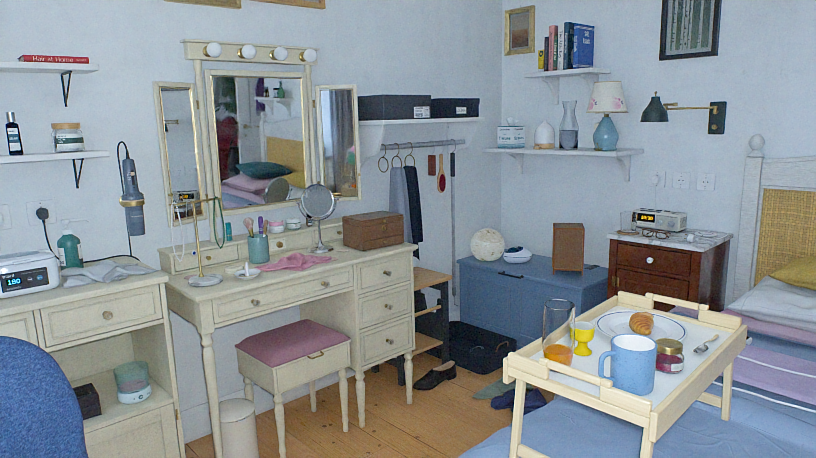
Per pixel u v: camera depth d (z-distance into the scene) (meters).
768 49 2.396
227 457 2.064
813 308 1.977
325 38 2.557
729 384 1.294
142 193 2.014
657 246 2.511
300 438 2.347
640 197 2.919
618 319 1.361
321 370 2.231
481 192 3.454
